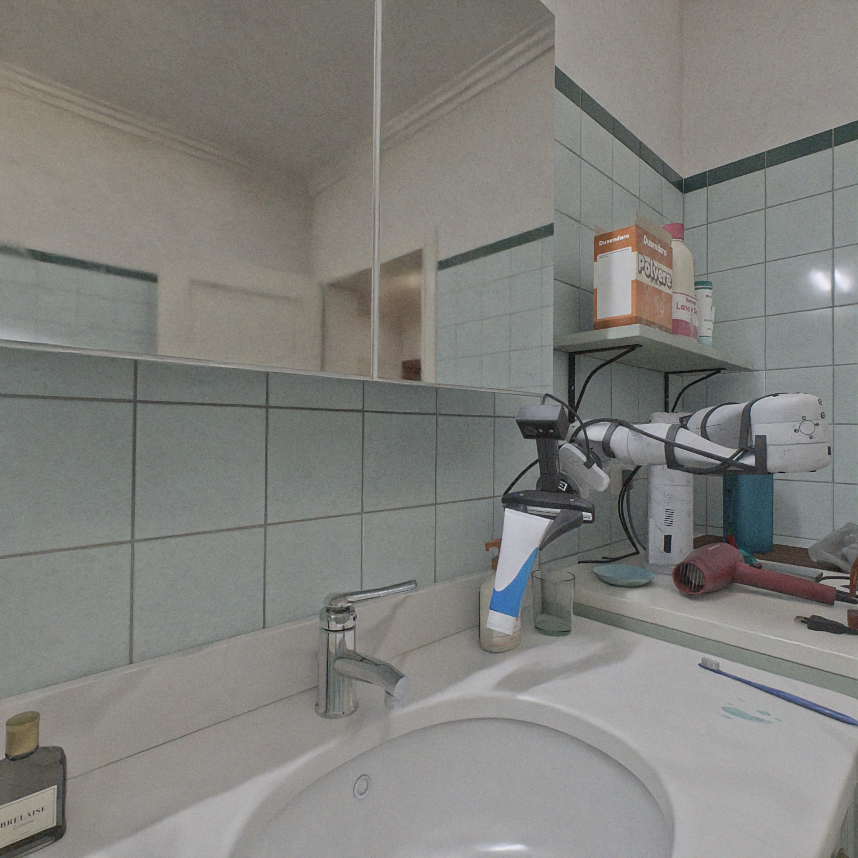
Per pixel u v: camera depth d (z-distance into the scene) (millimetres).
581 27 1222
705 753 557
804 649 738
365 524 776
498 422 993
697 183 1598
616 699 668
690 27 1628
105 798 480
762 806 478
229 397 635
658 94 1518
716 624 822
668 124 1567
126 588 558
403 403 828
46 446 510
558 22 1155
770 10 1470
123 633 556
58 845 426
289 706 644
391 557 810
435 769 661
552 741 658
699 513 1579
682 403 1614
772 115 1463
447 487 896
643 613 907
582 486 811
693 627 847
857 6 1329
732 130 1536
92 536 537
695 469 795
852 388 1318
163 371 584
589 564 1181
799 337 1402
